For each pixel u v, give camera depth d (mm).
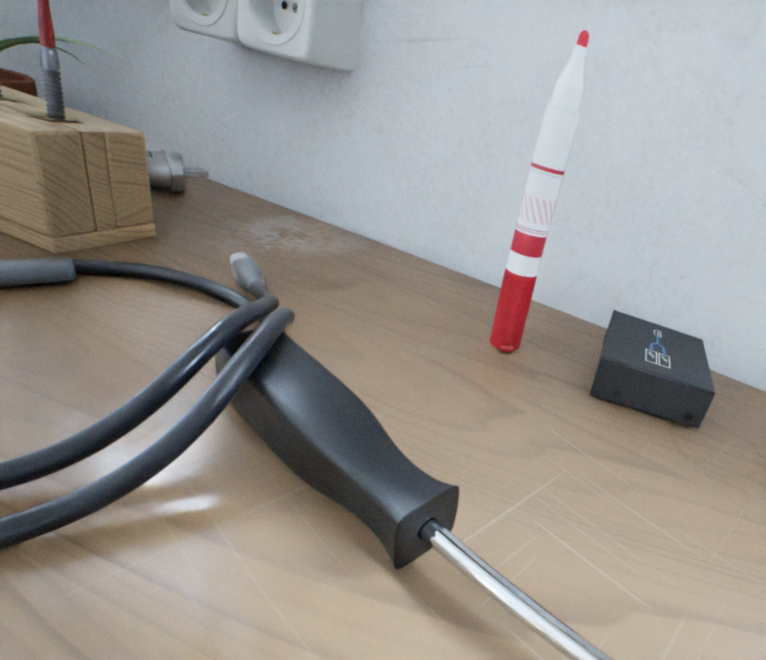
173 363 119
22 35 316
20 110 172
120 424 107
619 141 282
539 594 132
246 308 147
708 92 262
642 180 290
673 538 170
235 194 318
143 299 177
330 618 103
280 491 128
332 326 212
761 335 318
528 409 211
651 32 253
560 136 199
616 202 299
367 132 306
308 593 106
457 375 214
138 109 327
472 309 280
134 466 101
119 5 292
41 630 76
